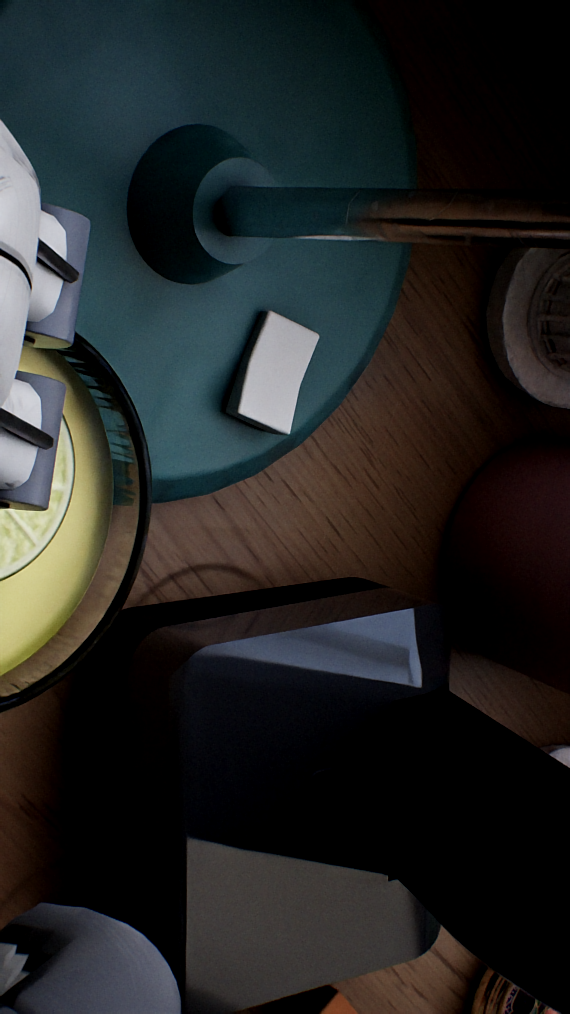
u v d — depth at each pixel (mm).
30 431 353
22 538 556
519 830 645
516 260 758
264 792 696
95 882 724
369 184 707
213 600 723
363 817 720
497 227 572
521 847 645
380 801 723
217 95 672
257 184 660
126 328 670
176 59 664
